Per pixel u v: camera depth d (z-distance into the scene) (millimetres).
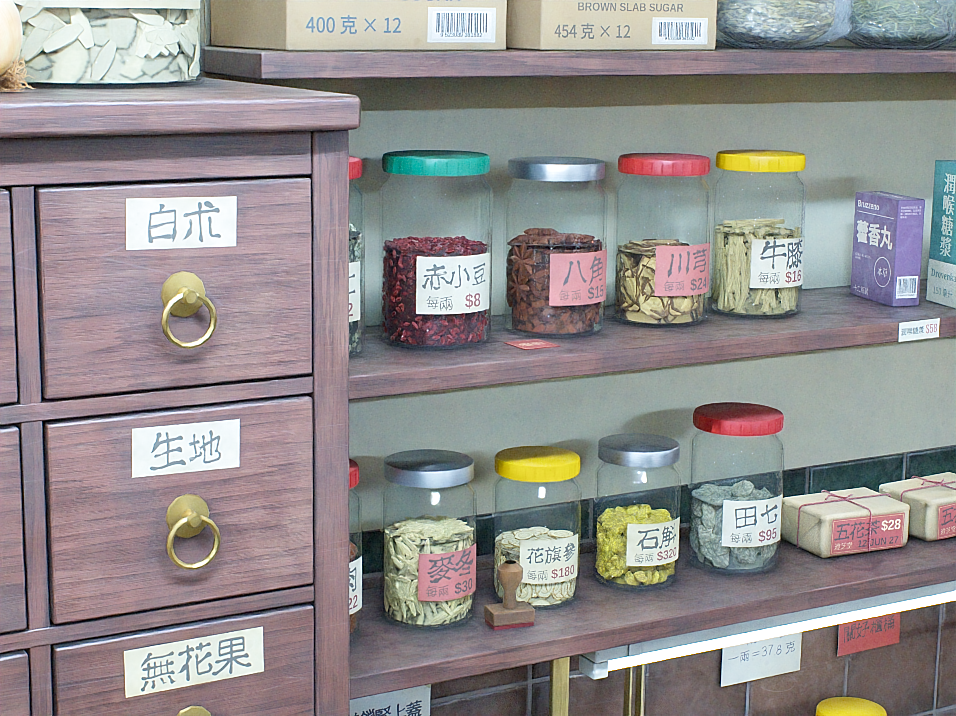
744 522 1885
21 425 1225
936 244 1965
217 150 1258
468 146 1813
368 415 1811
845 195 2072
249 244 1280
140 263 1242
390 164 1651
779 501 1905
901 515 1989
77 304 1225
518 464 1760
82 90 1297
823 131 2038
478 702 1942
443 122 1793
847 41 2032
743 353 1756
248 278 1284
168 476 1281
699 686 2096
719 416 1890
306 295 1309
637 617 1767
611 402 1959
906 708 2275
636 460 1816
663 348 1706
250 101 1240
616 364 1682
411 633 1714
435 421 1852
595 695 2021
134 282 1242
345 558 1368
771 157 1822
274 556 1335
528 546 1766
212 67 1549
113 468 1259
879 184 2094
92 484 1253
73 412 1240
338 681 1384
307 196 1295
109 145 1219
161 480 1279
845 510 1968
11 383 1212
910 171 2115
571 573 1789
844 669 2209
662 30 1677
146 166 1234
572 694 2005
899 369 2163
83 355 1233
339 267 1321
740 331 1783
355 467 1663
